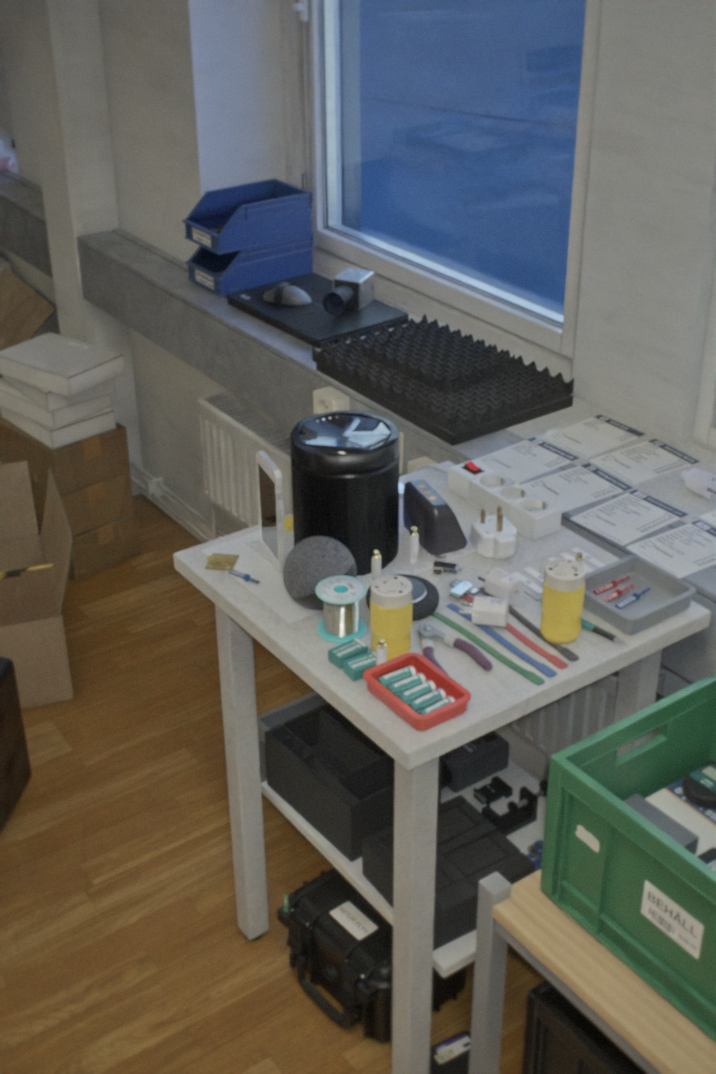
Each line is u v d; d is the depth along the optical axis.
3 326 3.684
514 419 2.271
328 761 2.134
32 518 3.016
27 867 2.409
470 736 1.567
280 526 1.816
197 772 2.638
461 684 1.628
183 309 2.878
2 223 3.638
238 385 2.771
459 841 1.931
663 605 1.725
